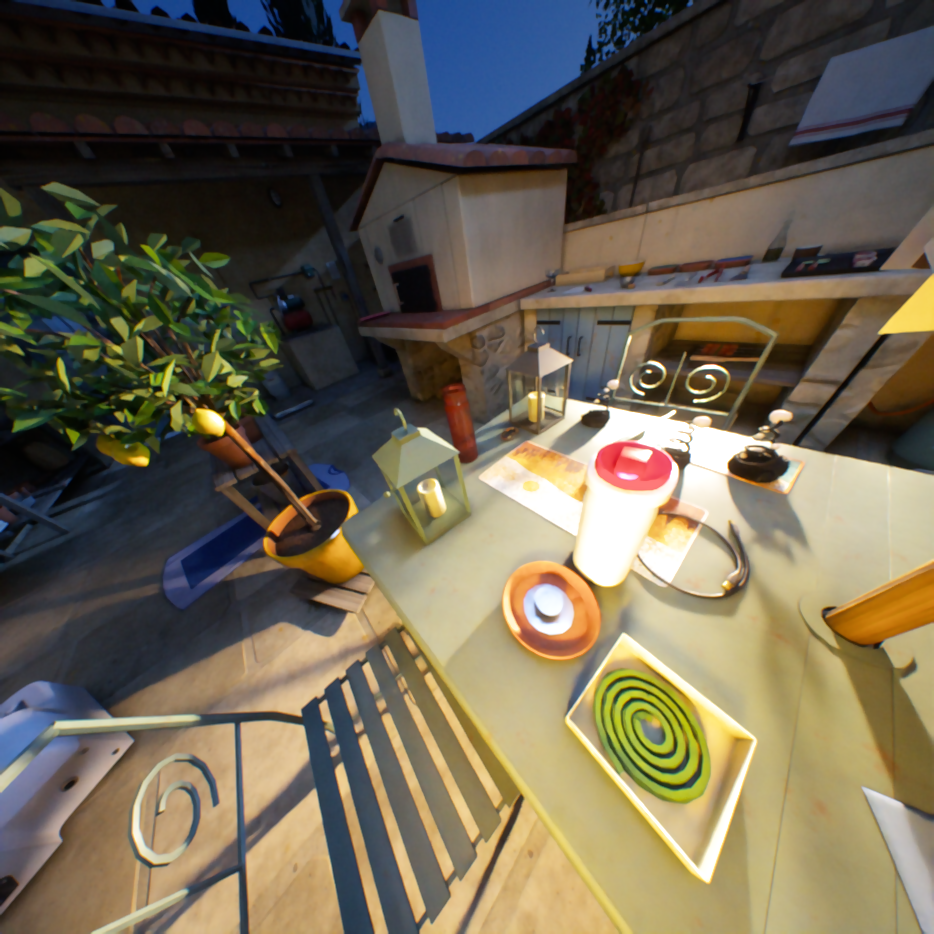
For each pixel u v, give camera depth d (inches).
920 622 10.95
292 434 117.47
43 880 30.86
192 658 47.83
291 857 28.81
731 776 10.40
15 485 98.32
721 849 9.57
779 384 50.35
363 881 26.79
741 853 9.44
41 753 30.41
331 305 172.38
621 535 13.31
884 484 18.89
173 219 118.99
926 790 9.70
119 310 20.88
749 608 14.85
